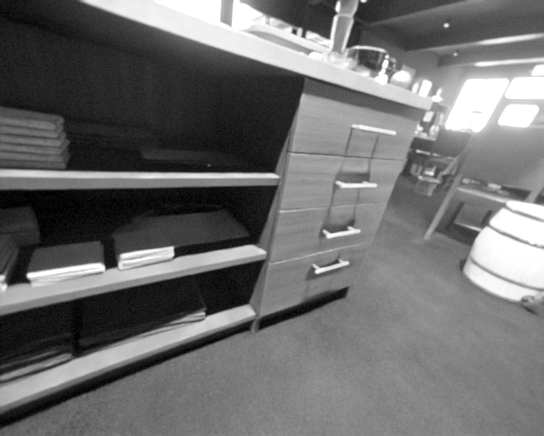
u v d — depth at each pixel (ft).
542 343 3.897
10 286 1.702
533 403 2.957
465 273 5.322
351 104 2.189
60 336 2.014
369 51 2.227
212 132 3.459
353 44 19.983
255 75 2.360
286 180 2.194
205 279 3.408
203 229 2.823
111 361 2.223
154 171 1.795
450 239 7.244
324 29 18.178
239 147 2.856
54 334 2.010
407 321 3.793
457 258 6.142
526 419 2.770
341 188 2.439
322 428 2.311
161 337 2.506
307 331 3.299
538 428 2.710
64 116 2.609
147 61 2.749
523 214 4.394
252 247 2.655
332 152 2.333
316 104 1.998
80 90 2.583
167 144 2.759
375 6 17.836
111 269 1.992
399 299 4.255
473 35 19.065
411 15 16.151
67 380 2.049
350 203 2.848
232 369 2.665
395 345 3.332
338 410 2.473
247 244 2.694
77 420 2.100
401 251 5.978
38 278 1.728
